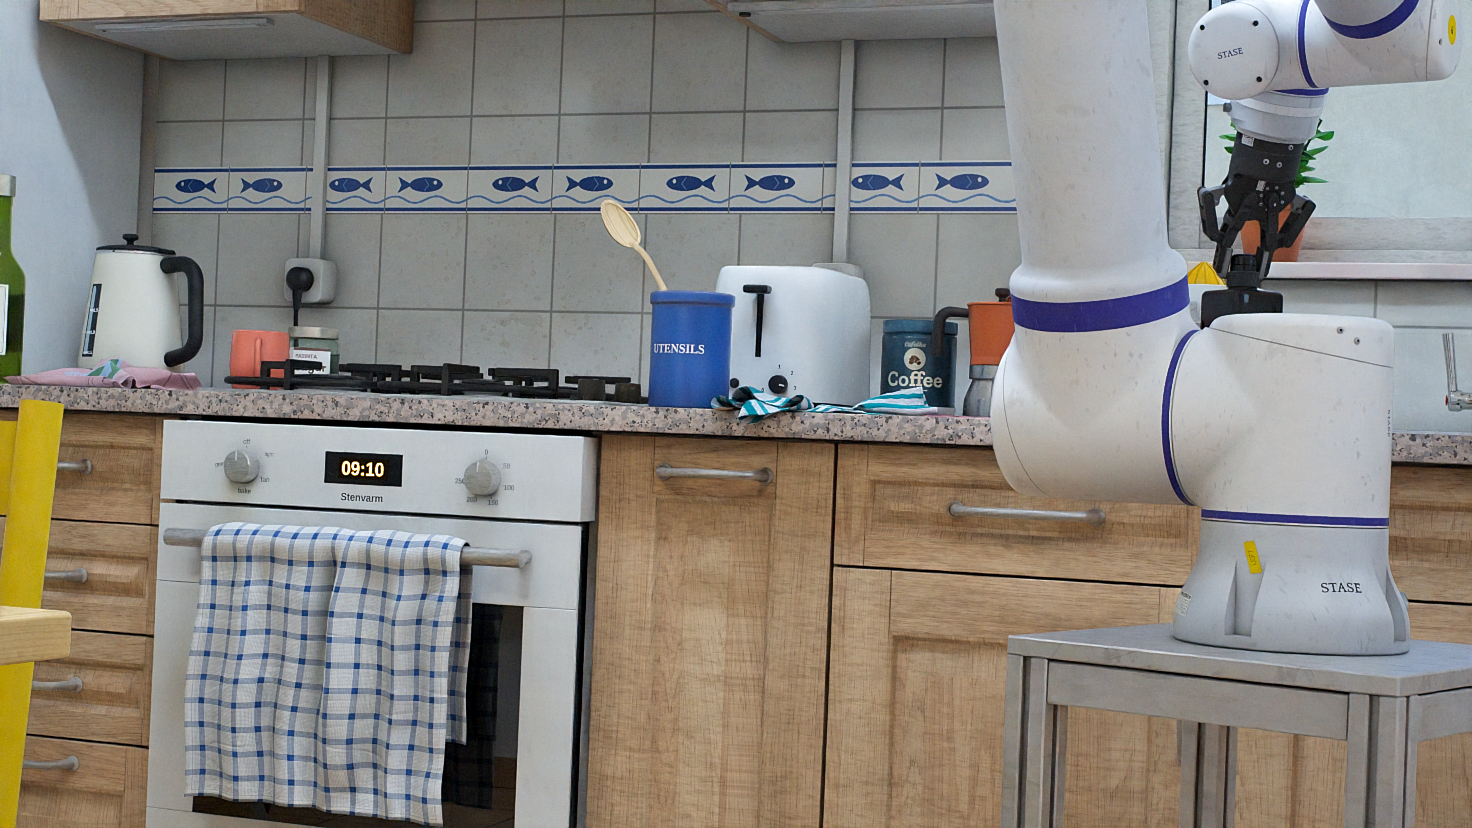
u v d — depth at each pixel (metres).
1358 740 1.626
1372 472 1.797
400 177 3.340
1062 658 1.796
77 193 3.336
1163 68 3.035
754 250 3.130
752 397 2.534
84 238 3.356
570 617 2.544
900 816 2.445
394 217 3.342
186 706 2.641
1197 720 1.716
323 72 3.380
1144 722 2.351
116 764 2.815
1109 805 2.356
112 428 2.832
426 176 3.324
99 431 2.839
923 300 3.037
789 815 2.485
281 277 3.412
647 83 3.197
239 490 2.711
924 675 2.435
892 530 2.455
